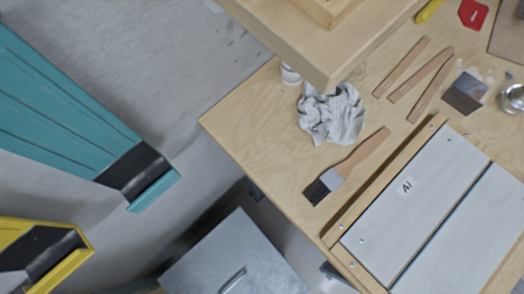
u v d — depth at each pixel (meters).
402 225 0.473
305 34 0.150
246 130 0.563
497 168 0.504
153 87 0.419
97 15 0.285
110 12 0.293
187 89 0.483
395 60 0.614
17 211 0.397
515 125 0.560
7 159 0.327
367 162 0.538
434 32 0.637
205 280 0.869
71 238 0.439
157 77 0.410
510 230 0.468
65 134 0.304
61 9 0.258
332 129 0.535
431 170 0.504
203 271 0.878
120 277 0.966
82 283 0.758
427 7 0.632
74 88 0.276
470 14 0.647
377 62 0.613
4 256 0.369
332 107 0.535
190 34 0.397
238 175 1.147
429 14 0.628
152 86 0.416
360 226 0.473
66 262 0.401
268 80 0.601
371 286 0.449
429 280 0.445
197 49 0.430
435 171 0.503
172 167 0.476
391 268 0.451
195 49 0.426
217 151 0.789
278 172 0.534
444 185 0.495
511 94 0.547
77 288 0.757
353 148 0.548
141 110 0.436
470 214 0.478
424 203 0.485
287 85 0.596
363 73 0.604
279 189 0.523
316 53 0.146
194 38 0.408
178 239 1.177
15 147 0.274
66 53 0.290
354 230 0.471
